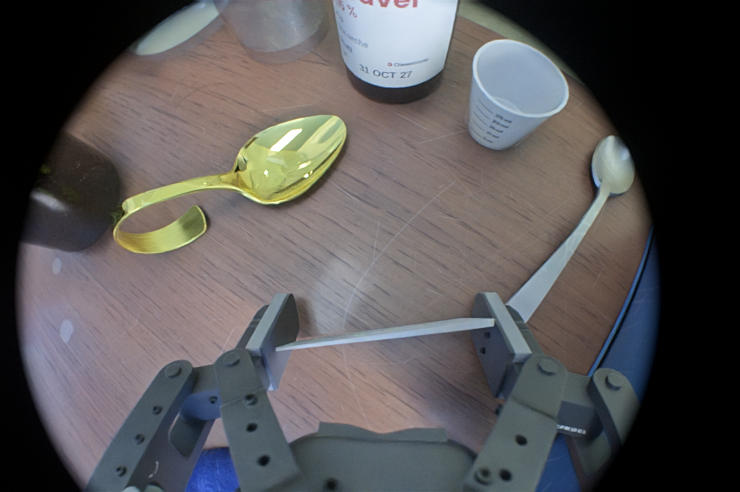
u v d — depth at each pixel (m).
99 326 0.157
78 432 0.155
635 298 0.111
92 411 0.154
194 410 0.088
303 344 0.104
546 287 0.119
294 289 0.141
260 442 0.059
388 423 0.130
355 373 0.134
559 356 0.121
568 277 0.123
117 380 0.153
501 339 0.088
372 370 0.133
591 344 0.119
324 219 0.142
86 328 0.159
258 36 0.158
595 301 0.120
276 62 0.154
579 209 0.124
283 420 0.137
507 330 0.090
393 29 0.096
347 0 0.090
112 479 0.056
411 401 0.129
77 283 0.163
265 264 0.145
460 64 0.138
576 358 0.120
